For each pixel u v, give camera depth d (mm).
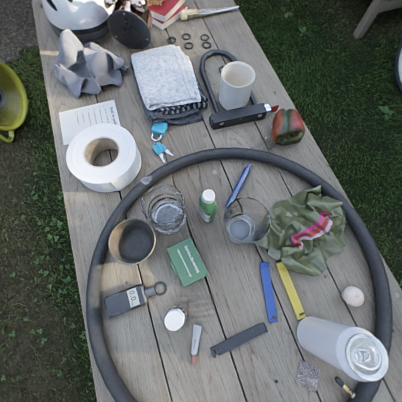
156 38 748
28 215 1339
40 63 1701
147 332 473
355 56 1797
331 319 487
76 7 638
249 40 752
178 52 682
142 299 475
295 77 1705
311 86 1691
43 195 1380
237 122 633
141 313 484
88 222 546
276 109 647
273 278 512
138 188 547
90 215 551
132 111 652
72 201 562
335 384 449
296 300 493
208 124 642
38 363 1103
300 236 502
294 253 492
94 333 447
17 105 1460
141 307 488
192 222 550
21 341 1131
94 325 452
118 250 494
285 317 493
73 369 1097
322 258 497
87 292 473
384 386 449
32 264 1250
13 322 1158
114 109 652
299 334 457
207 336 473
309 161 610
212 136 630
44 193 1385
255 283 508
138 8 617
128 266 515
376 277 496
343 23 1917
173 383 445
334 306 495
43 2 674
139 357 458
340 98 1659
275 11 1936
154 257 522
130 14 623
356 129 1566
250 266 520
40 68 1702
